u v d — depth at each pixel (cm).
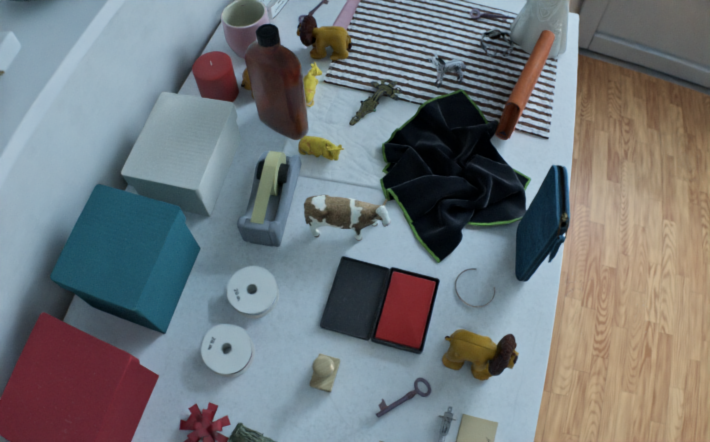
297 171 83.2
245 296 73.2
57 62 40.6
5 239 60.2
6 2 45.0
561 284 155.6
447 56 96.8
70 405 56.8
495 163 84.0
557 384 141.6
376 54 96.8
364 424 67.7
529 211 73.3
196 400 68.7
